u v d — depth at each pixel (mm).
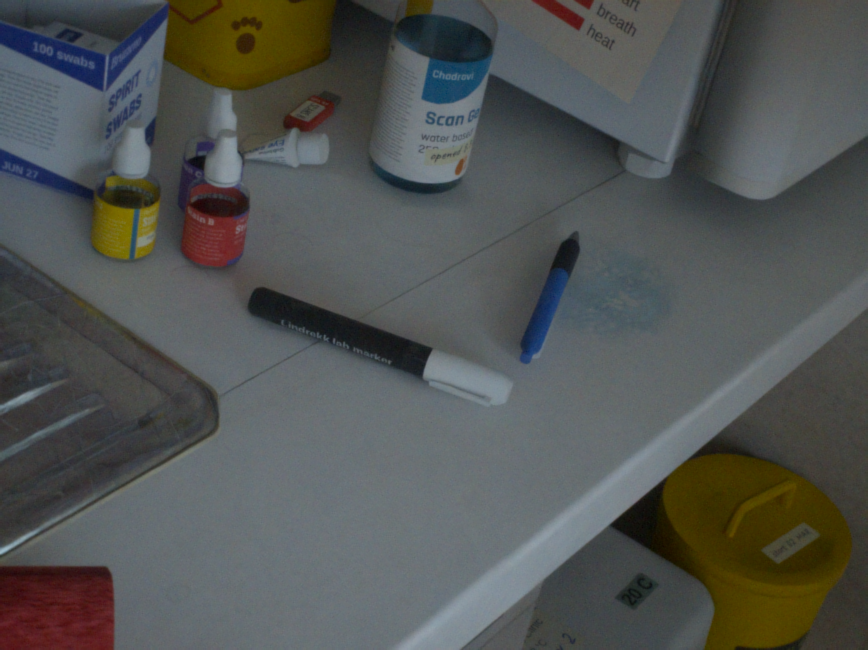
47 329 807
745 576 1599
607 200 1019
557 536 769
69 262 856
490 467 786
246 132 1001
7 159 904
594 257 961
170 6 1036
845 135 1053
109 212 845
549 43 1012
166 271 866
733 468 1739
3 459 731
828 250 1021
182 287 857
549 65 1040
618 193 1029
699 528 1648
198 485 737
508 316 894
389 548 727
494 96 1104
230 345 825
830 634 1807
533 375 854
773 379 944
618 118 1023
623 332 902
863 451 1701
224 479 743
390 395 817
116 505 716
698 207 1034
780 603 1620
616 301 927
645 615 1550
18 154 901
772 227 1031
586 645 1503
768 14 938
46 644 584
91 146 886
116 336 807
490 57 942
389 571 715
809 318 953
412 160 959
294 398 800
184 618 670
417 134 950
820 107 985
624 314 917
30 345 800
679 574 1606
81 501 709
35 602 589
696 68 980
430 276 911
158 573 688
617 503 819
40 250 860
